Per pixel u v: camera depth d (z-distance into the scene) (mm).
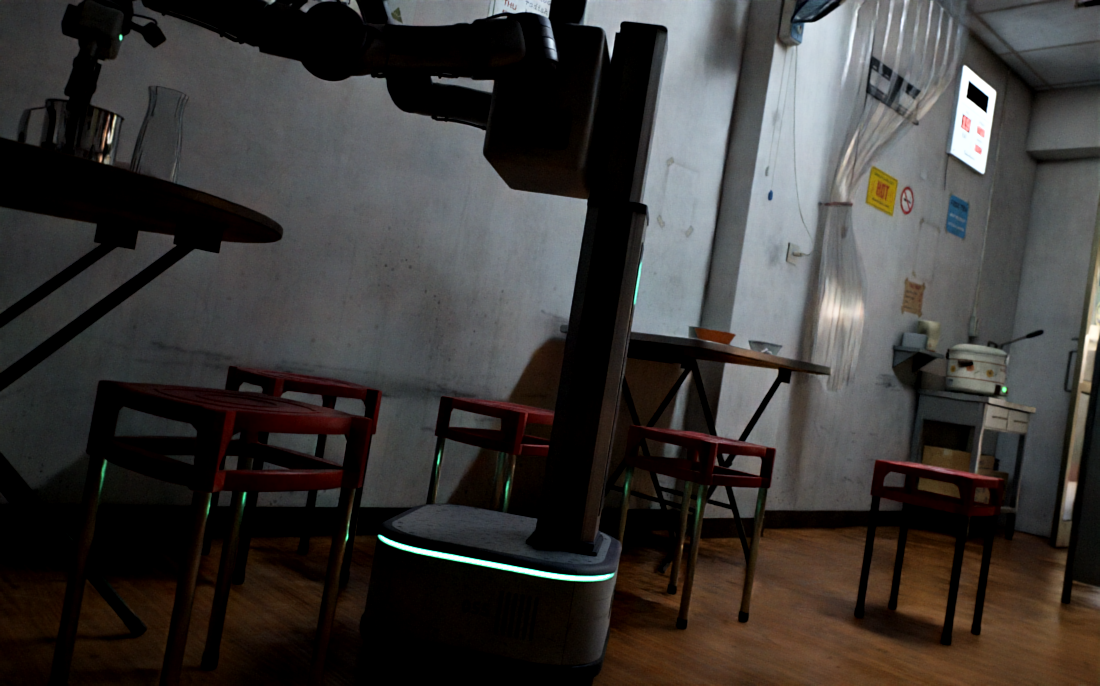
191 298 2304
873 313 4746
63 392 2118
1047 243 6012
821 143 4263
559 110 1637
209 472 1161
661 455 3646
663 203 3524
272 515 2499
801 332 4283
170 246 2257
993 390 4955
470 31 1485
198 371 2332
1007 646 2586
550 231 3129
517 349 3071
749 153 3699
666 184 3527
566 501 1662
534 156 1638
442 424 2382
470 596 1533
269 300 2448
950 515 5575
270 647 1653
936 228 5166
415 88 1946
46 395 2094
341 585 2132
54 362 2100
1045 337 5938
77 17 1286
